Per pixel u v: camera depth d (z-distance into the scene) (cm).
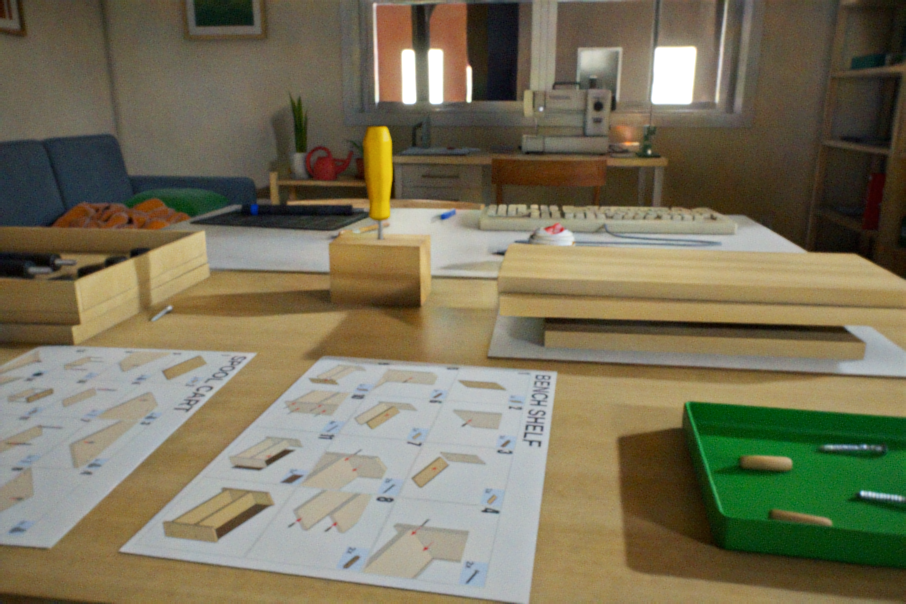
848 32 342.2
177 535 37.8
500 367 61.9
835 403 54.5
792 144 358.9
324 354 65.1
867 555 35.1
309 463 45.3
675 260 72.5
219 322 74.5
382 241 80.8
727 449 46.4
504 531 38.2
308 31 377.1
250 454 46.5
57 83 355.6
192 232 92.9
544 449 47.2
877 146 303.6
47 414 52.4
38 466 44.9
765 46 348.8
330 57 379.1
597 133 320.1
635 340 64.8
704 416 50.0
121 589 33.7
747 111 357.0
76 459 45.8
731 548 36.4
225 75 389.4
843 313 61.7
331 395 55.8
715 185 369.3
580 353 64.5
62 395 55.8
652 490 42.3
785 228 370.1
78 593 33.4
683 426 49.3
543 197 383.1
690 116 361.3
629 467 45.0
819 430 48.6
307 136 392.1
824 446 46.1
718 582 34.2
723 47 366.7
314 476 43.8
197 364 62.4
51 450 47.0
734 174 366.5
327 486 42.6
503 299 64.4
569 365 62.4
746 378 59.4
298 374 60.3
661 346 64.7
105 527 38.6
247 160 400.4
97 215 296.0
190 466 45.1
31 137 339.1
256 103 391.1
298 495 41.6
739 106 361.0
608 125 318.8
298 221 135.7
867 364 61.8
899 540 34.6
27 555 36.2
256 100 390.7
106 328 72.2
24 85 333.4
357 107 389.9
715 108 375.0
